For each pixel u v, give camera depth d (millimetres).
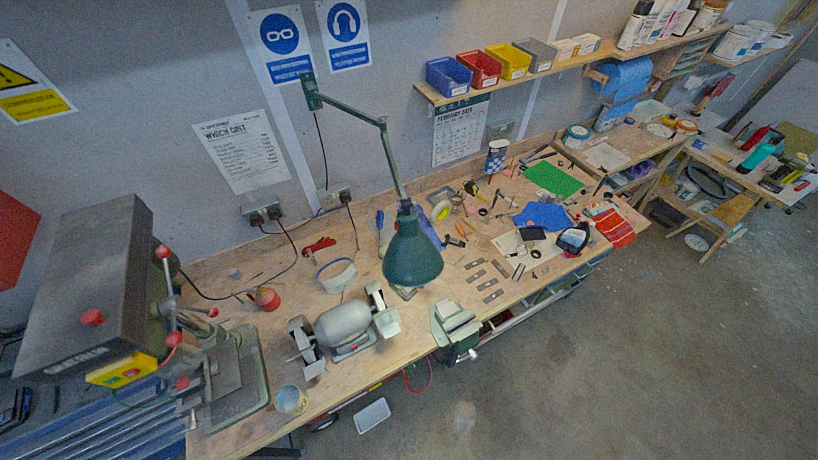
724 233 2106
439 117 1304
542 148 1796
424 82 1128
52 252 616
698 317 2051
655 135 1906
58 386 931
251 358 1031
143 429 1088
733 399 1733
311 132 1071
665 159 2124
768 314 2057
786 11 2094
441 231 1425
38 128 716
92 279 575
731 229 2061
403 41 999
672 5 1302
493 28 1126
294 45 854
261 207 1140
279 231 1307
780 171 1740
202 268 1242
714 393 1755
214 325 970
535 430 1653
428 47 1056
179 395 799
